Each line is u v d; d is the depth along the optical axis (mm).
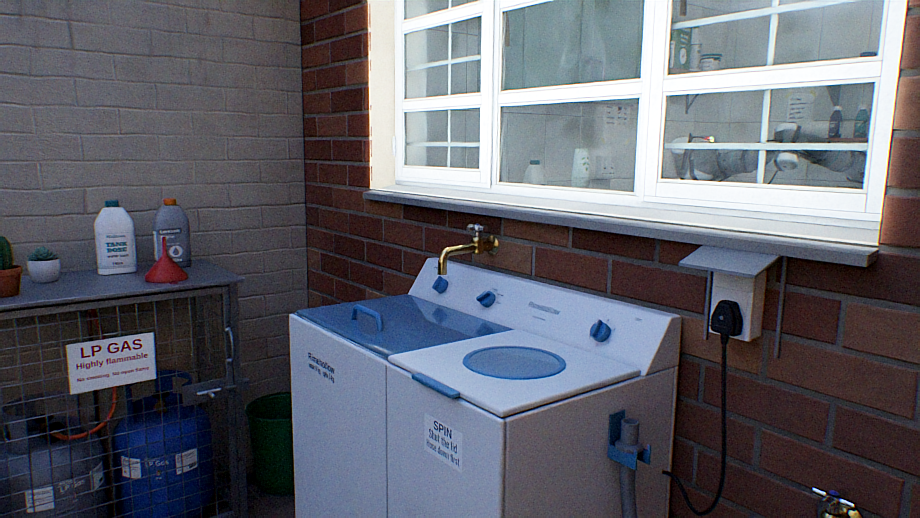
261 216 2505
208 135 2348
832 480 1083
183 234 2203
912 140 948
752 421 1189
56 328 2150
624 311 1319
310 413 1588
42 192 2074
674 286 1289
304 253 2631
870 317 1014
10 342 2079
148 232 2275
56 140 2077
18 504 1869
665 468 1298
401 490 1274
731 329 1125
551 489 1103
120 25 2138
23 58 1997
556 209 1525
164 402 2182
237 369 2105
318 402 1545
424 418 1183
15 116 2006
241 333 2522
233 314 2072
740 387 1196
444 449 1141
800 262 1091
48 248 2105
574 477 1134
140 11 2166
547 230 1549
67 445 1958
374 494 1364
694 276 1252
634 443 1148
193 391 2012
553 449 1092
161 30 2211
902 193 969
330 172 2407
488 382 1135
